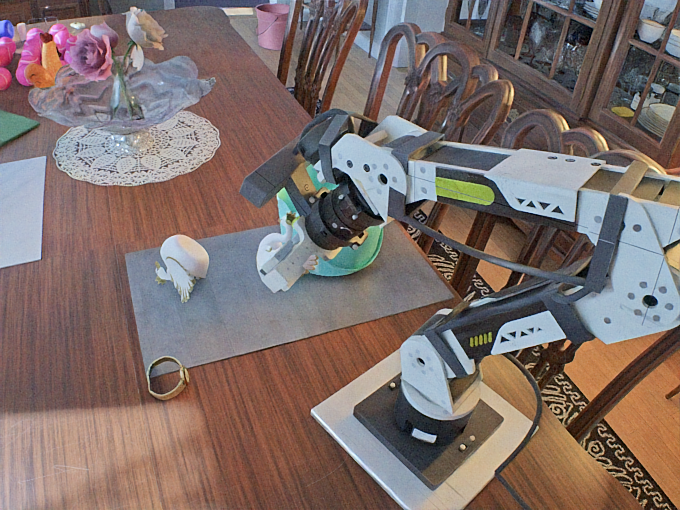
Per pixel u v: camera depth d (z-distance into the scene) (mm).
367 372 707
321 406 659
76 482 555
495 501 584
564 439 654
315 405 671
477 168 418
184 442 612
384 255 916
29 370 666
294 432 638
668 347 730
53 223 913
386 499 579
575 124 1819
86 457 581
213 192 1028
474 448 610
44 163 1065
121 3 3999
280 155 570
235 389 679
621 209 331
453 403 564
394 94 3486
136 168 1076
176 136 1193
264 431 635
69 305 764
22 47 1646
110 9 3670
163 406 648
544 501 585
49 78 1222
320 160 515
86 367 681
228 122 1269
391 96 3454
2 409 614
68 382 659
